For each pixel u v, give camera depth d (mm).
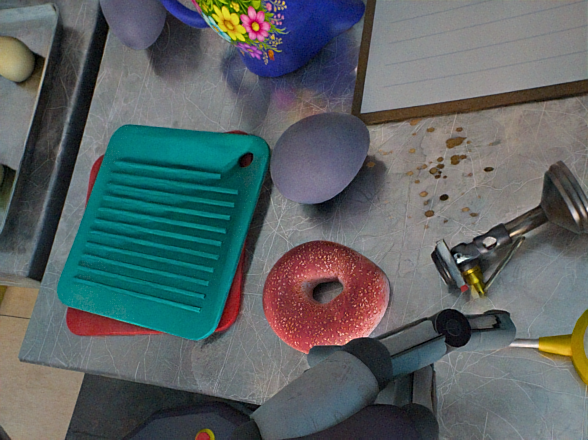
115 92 556
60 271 525
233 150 462
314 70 463
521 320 346
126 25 508
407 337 210
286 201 442
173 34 542
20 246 555
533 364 337
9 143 593
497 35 399
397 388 216
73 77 585
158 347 457
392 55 431
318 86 458
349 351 199
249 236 449
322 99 453
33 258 549
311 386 183
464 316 219
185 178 476
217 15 418
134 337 470
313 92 458
